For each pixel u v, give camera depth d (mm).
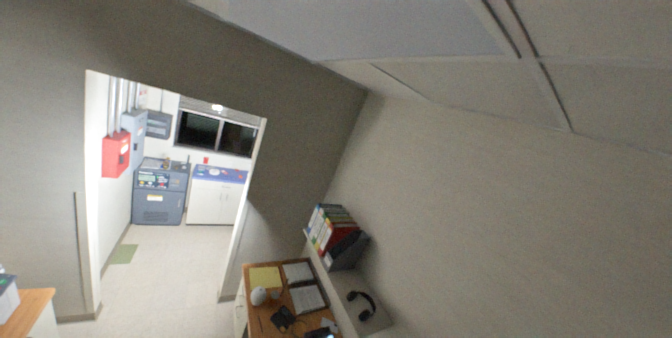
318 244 1535
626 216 563
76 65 937
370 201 1518
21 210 1062
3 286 851
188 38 1092
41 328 1079
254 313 1444
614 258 569
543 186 742
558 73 398
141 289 1901
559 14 263
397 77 952
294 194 1888
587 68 343
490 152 913
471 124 1003
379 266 1343
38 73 885
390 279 1253
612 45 269
